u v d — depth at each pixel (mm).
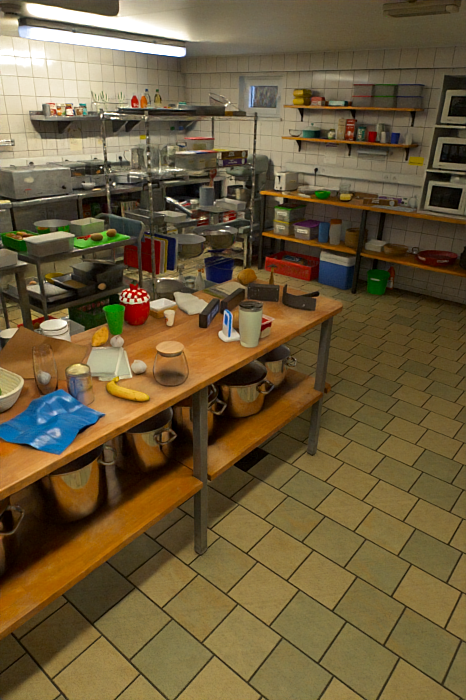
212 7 2906
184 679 1635
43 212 4515
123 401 1544
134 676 1639
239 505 2353
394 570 2043
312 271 5405
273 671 1665
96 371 1662
